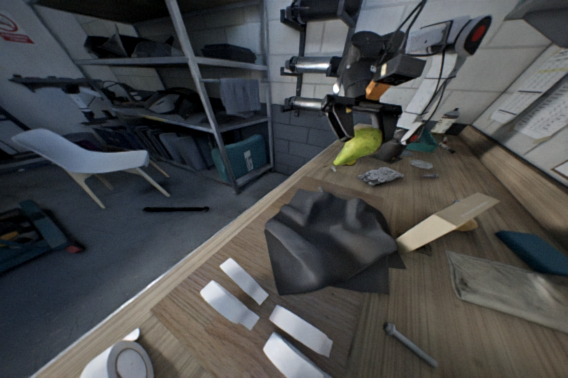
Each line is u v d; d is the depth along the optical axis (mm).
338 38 912
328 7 743
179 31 693
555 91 500
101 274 939
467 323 196
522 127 548
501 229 328
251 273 237
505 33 662
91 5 1119
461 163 604
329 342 176
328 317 196
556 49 591
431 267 255
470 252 280
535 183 396
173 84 1831
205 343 173
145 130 1798
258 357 166
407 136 496
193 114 1456
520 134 545
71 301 824
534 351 177
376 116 286
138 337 176
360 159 606
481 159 630
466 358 171
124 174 1882
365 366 164
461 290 221
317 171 514
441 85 397
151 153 2126
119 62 1045
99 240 1129
